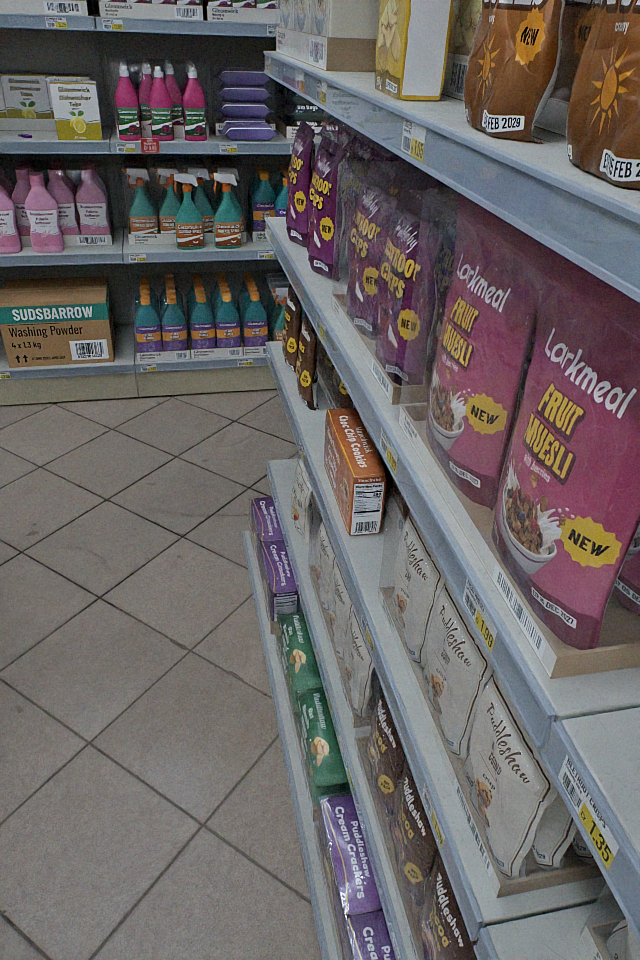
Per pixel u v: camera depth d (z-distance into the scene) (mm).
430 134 592
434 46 690
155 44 2611
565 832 633
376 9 971
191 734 1598
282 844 1396
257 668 1763
